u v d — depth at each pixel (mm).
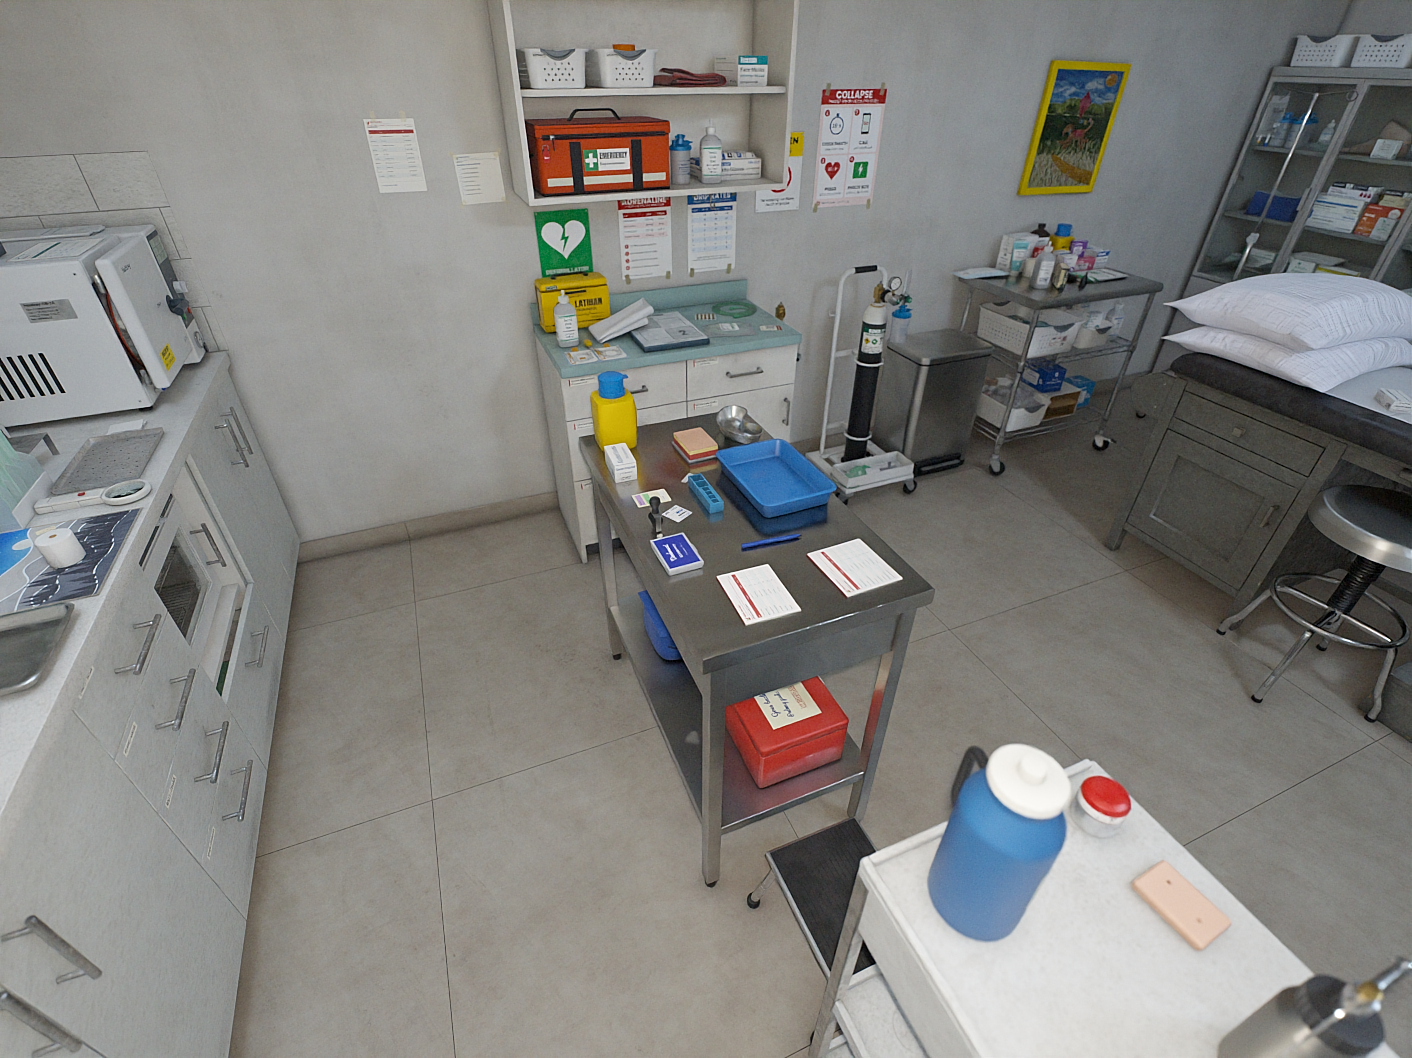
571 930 1583
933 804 1853
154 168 1933
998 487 3231
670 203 2548
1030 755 690
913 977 804
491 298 2485
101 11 1728
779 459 1730
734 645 1183
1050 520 2999
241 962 1522
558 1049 1390
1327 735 2039
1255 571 2295
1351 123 3058
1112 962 774
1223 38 3103
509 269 2455
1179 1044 708
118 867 1102
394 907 1624
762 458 1733
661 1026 1424
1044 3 2686
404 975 1502
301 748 2000
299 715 2102
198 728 1489
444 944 1556
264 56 1896
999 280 3073
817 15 2392
